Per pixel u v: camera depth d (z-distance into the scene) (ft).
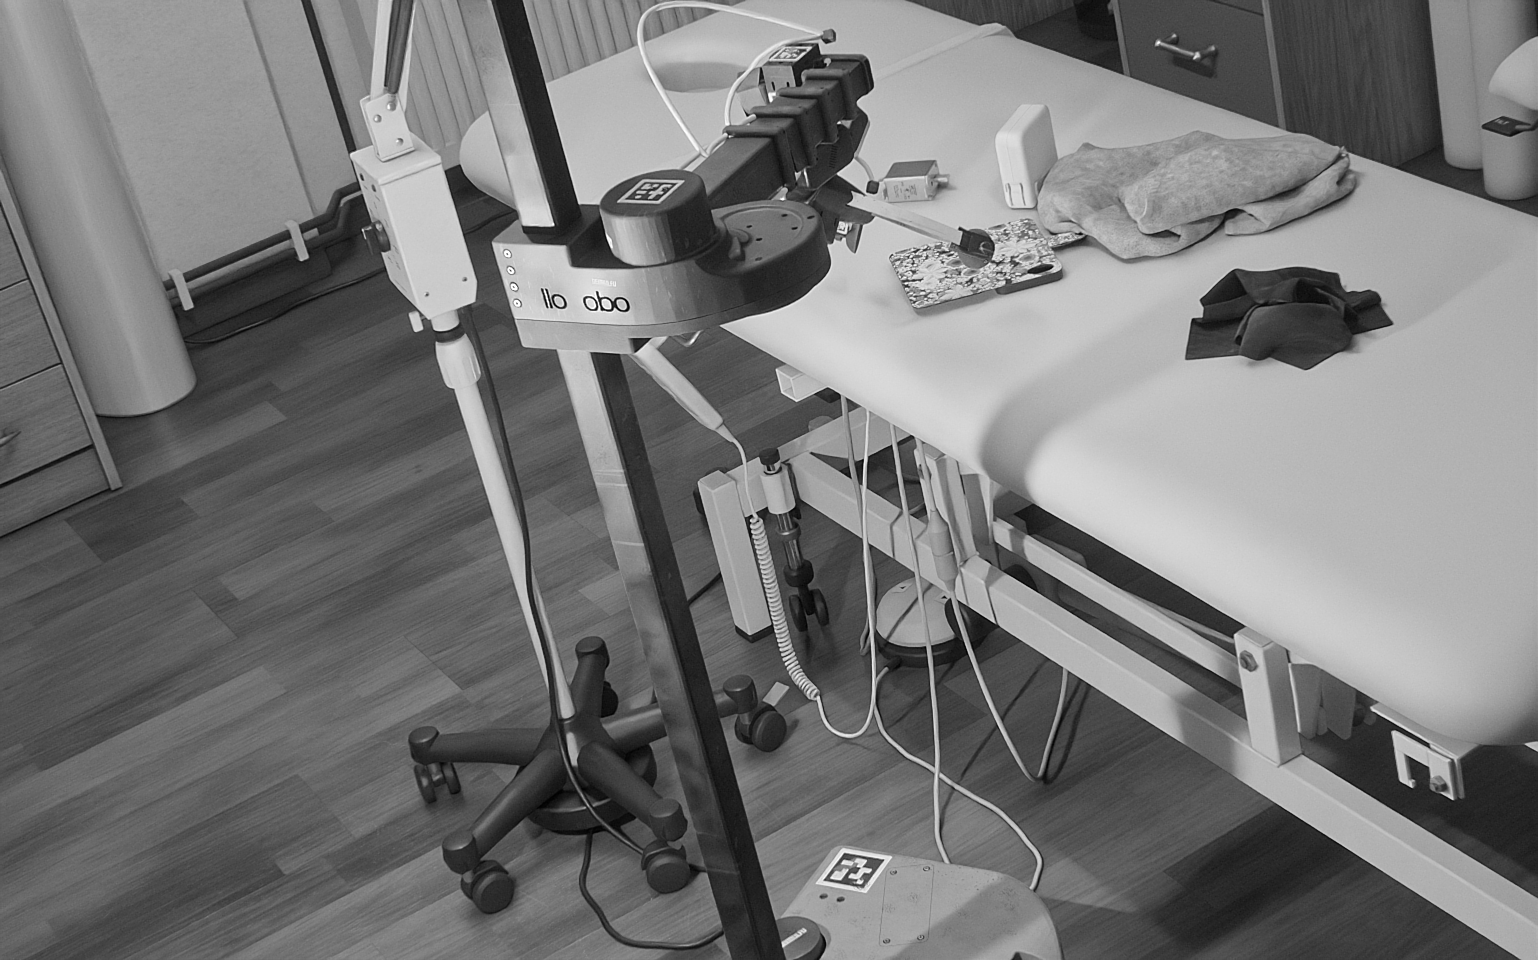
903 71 11.097
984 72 10.897
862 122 8.658
